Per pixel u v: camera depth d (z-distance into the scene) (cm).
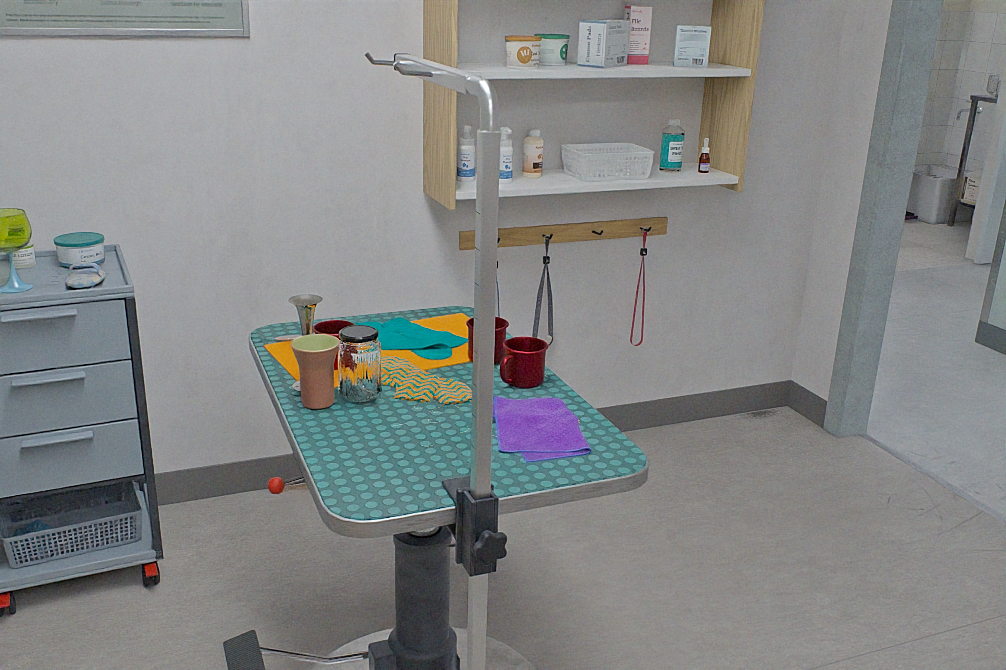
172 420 291.1
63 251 246.0
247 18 259.7
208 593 257.4
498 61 291.0
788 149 341.1
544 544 284.1
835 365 352.8
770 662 237.8
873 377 351.9
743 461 336.7
